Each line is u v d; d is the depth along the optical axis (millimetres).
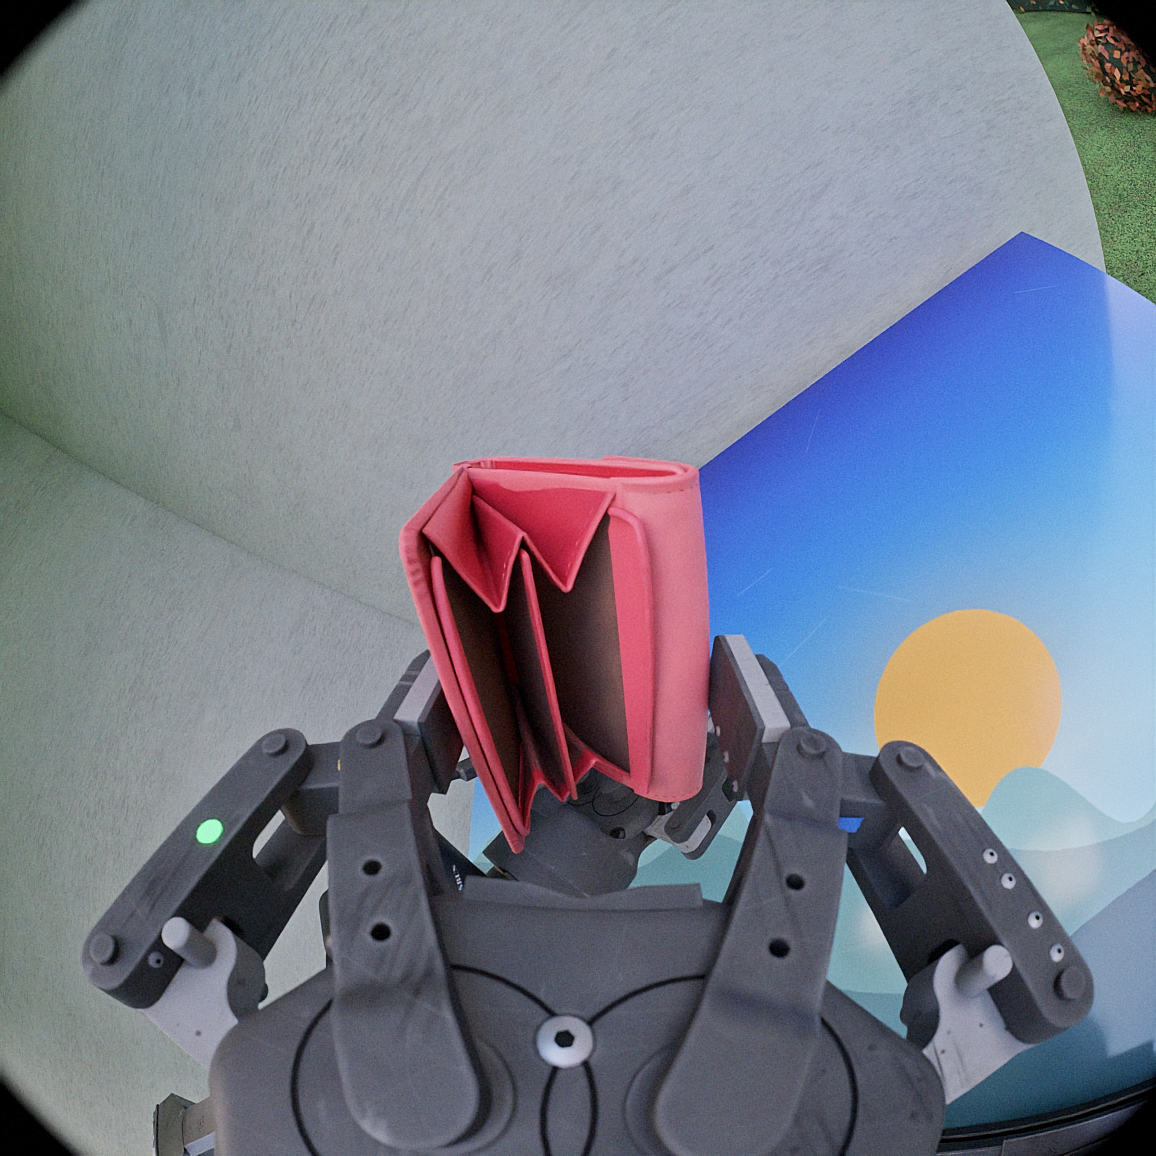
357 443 738
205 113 224
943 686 289
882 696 332
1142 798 114
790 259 449
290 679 978
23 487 545
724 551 570
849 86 239
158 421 645
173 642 792
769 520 527
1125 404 184
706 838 186
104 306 406
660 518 86
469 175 384
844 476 455
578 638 118
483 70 273
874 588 379
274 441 722
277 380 612
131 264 367
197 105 208
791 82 256
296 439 722
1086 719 177
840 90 247
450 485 101
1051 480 250
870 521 408
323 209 394
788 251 440
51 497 615
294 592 1080
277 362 583
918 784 55
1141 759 126
